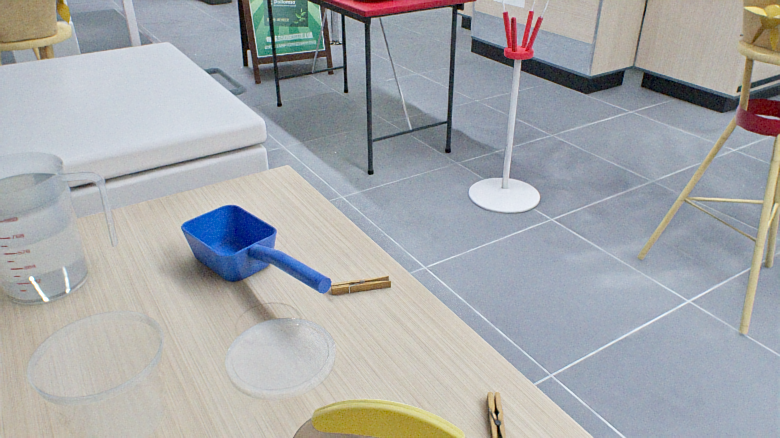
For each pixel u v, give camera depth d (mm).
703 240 2300
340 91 3766
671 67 3583
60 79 1213
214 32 5035
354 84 3880
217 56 4433
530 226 2392
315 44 3959
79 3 6049
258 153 1049
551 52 3835
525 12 3931
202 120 1022
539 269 2144
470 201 2566
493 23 4211
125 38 4866
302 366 630
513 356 1774
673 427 1552
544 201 2563
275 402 588
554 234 2341
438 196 2605
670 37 3536
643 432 1539
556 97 3656
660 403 1620
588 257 2207
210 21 5369
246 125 1017
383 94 3715
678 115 3397
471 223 2413
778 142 1692
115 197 950
